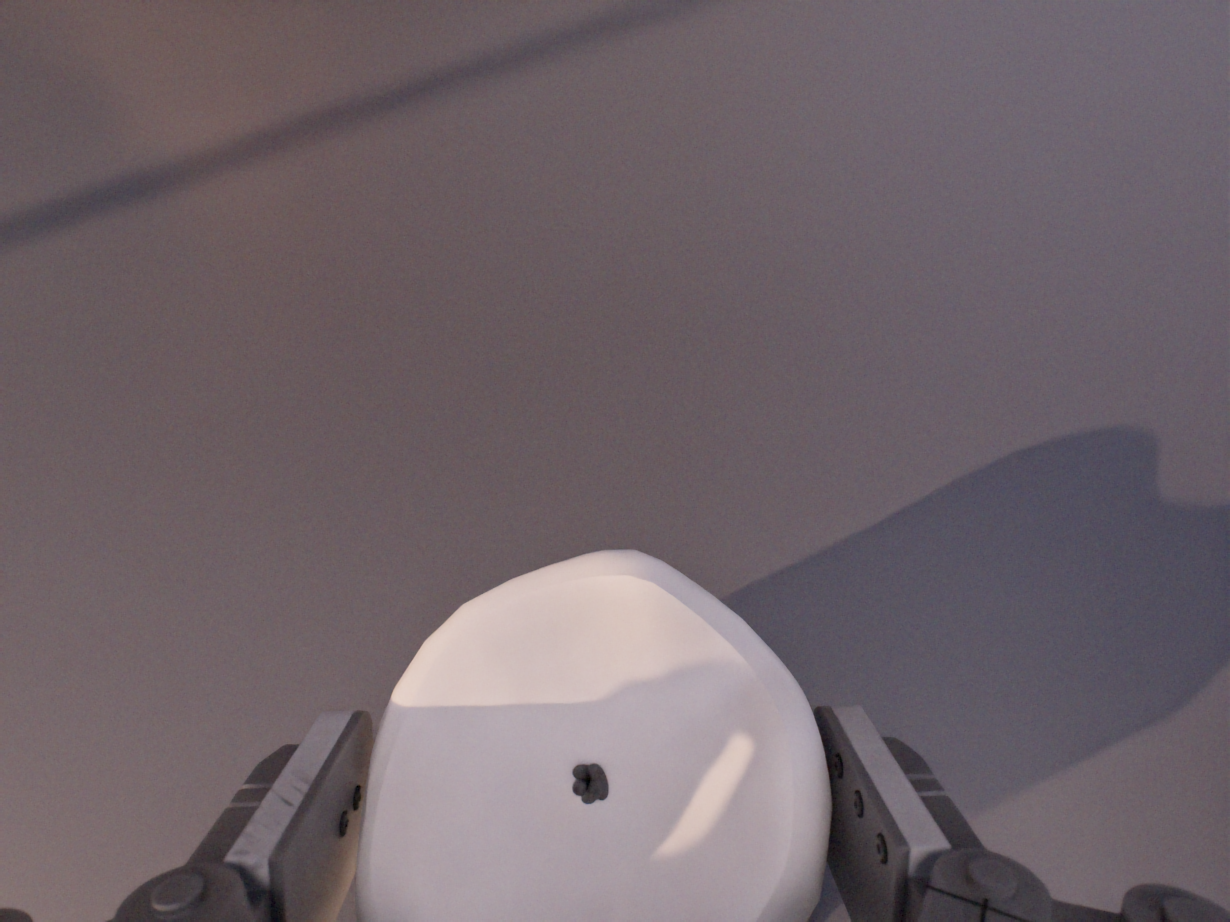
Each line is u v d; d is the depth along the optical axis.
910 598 0.200
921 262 0.253
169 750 0.191
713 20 0.320
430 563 0.211
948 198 0.265
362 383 0.241
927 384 0.230
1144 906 0.086
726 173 0.277
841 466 0.219
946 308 0.243
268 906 0.093
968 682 0.189
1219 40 0.297
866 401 0.228
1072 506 0.209
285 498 0.223
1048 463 0.216
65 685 0.200
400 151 0.291
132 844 0.181
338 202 0.280
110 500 0.226
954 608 0.198
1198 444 0.216
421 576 0.209
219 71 0.320
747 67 0.304
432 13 0.332
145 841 0.181
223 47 0.328
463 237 0.268
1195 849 0.170
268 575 0.212
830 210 0.266
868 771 0.112
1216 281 0.243
